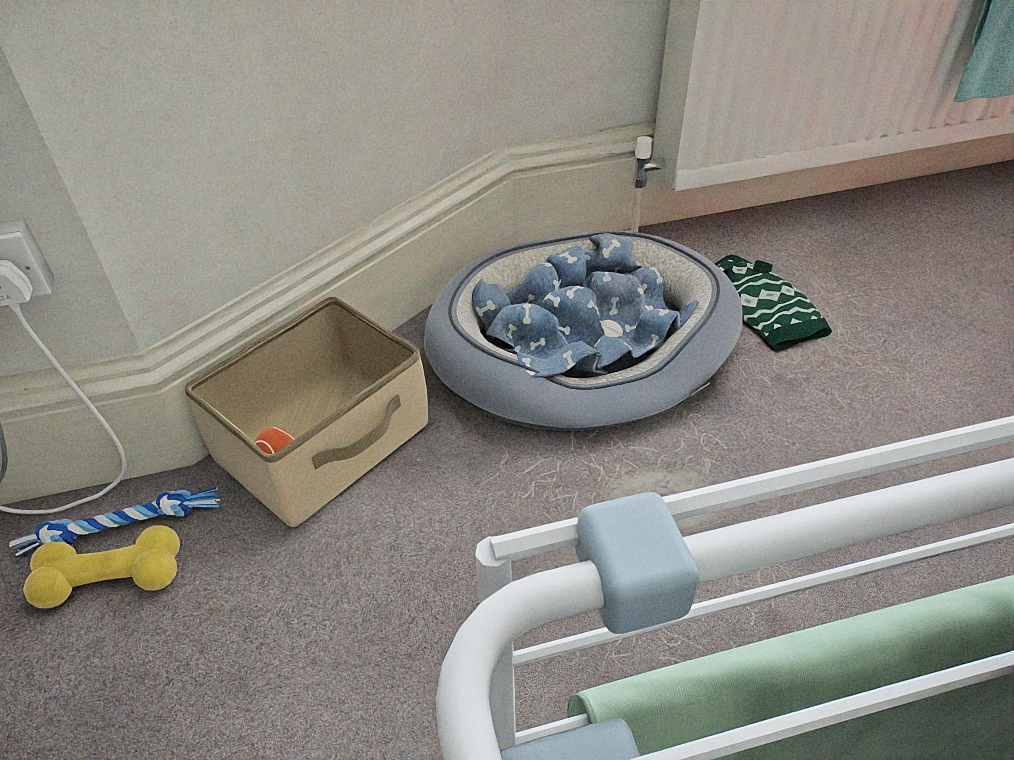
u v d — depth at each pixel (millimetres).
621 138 1565
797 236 1674
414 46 1248
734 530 247
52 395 1129
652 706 356
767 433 1307
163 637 1080
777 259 1622
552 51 1423
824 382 1384
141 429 1205
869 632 376
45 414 1143
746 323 1492
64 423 1161
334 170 1244
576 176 1584
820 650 370
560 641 306
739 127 1469
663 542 239
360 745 978
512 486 1241
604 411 1262
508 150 1526
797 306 1481
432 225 1443
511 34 1384
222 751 977
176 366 1168
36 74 880
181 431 1231
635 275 1424
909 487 258
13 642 1080
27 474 1207
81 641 1078
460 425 1329
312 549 1169
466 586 1123
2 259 961
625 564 234
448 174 1442
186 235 1105
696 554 241
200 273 1150
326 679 1035
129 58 943
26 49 862
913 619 380
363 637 1074
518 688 1023
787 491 266
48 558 1105
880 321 1489
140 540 1125
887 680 378
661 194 1667
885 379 1387
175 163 1045
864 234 1675
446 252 1504
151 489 1249
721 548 243
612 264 1431
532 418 1258
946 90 1536
